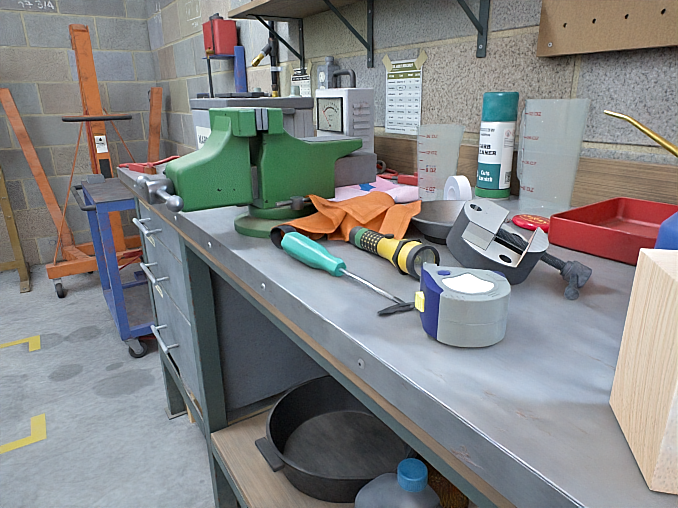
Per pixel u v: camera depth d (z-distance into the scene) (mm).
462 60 1020
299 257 570
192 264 1029
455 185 748
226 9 2045
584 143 833
